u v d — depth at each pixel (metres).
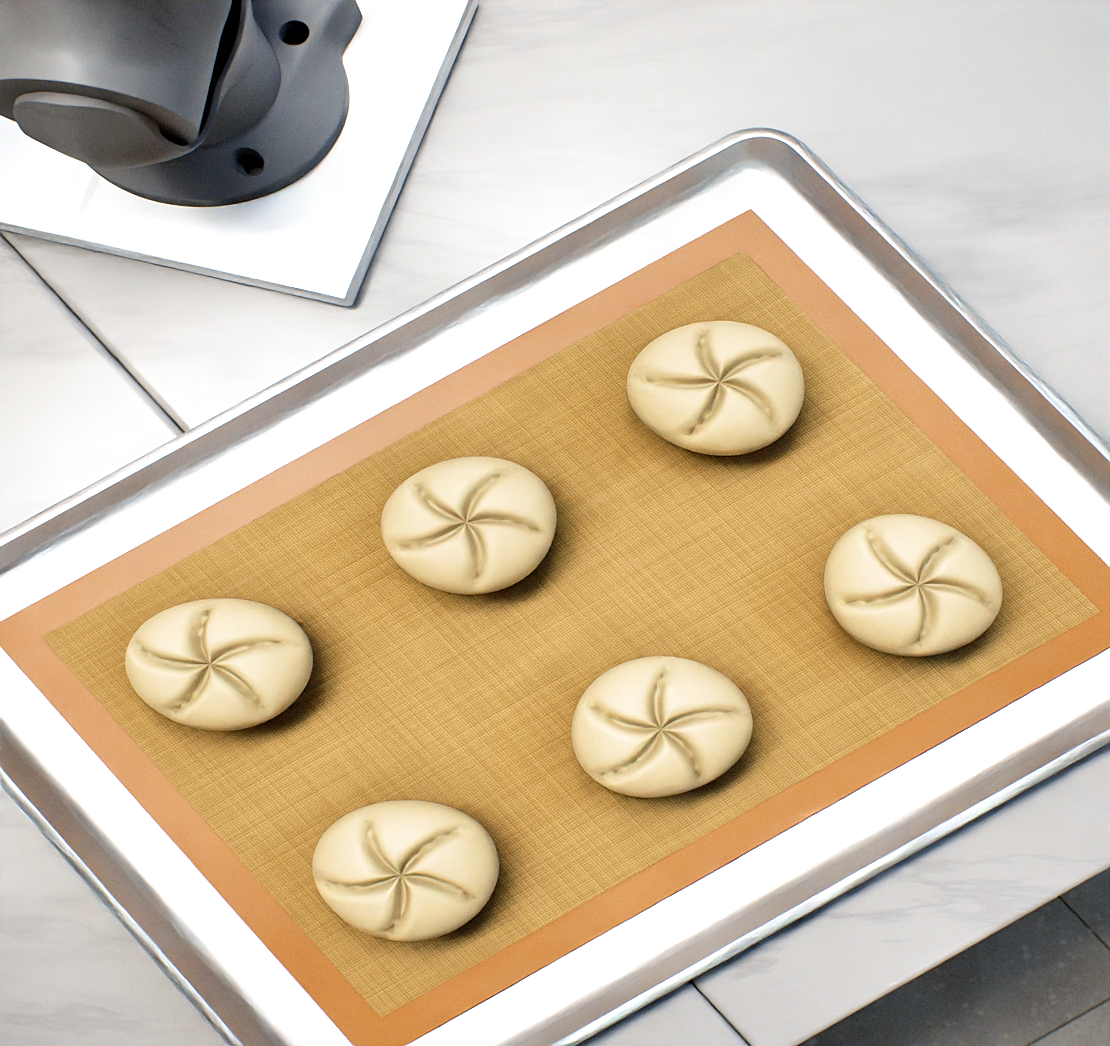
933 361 0.583
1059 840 0.564
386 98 0.593
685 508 0.577
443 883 0.529
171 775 0.571
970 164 0.595
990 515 0.573
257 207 0.589
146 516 0.586
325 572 0.579
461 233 0.598
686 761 0.529
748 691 0.568
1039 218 0.592
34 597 0.583
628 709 0.529
